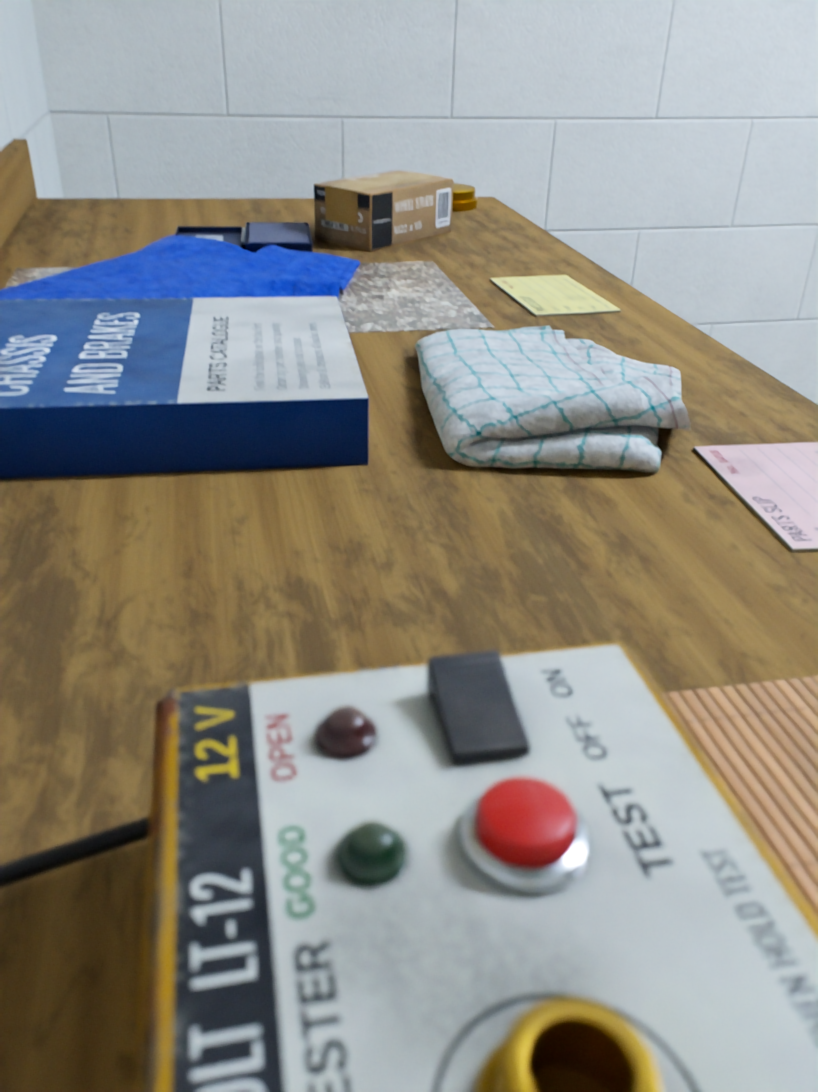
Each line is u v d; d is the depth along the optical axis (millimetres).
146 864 297
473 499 522
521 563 463
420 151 1767
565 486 540
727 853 226
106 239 1047
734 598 441
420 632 409
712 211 1942
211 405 525
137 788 325
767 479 549
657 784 245
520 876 213
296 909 209
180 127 1666
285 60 1648
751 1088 178
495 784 229
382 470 551
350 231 1042
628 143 1839
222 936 202
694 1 1740
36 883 290
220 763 247
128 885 289
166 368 569
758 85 1838
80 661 385
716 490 540
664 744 259
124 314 663
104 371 561
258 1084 175
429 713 267
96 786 325
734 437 609
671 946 203
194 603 424
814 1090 178
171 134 1668
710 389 685
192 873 216
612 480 548
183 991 191
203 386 545
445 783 243
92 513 496
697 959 201
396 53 1679
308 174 1746
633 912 211
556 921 208
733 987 195
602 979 196
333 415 539
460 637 407
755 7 1767
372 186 1042
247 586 438
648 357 745
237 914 207
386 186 1048
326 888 214
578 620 421
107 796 321
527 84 1749
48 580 438
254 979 194
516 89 1749
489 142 1784
